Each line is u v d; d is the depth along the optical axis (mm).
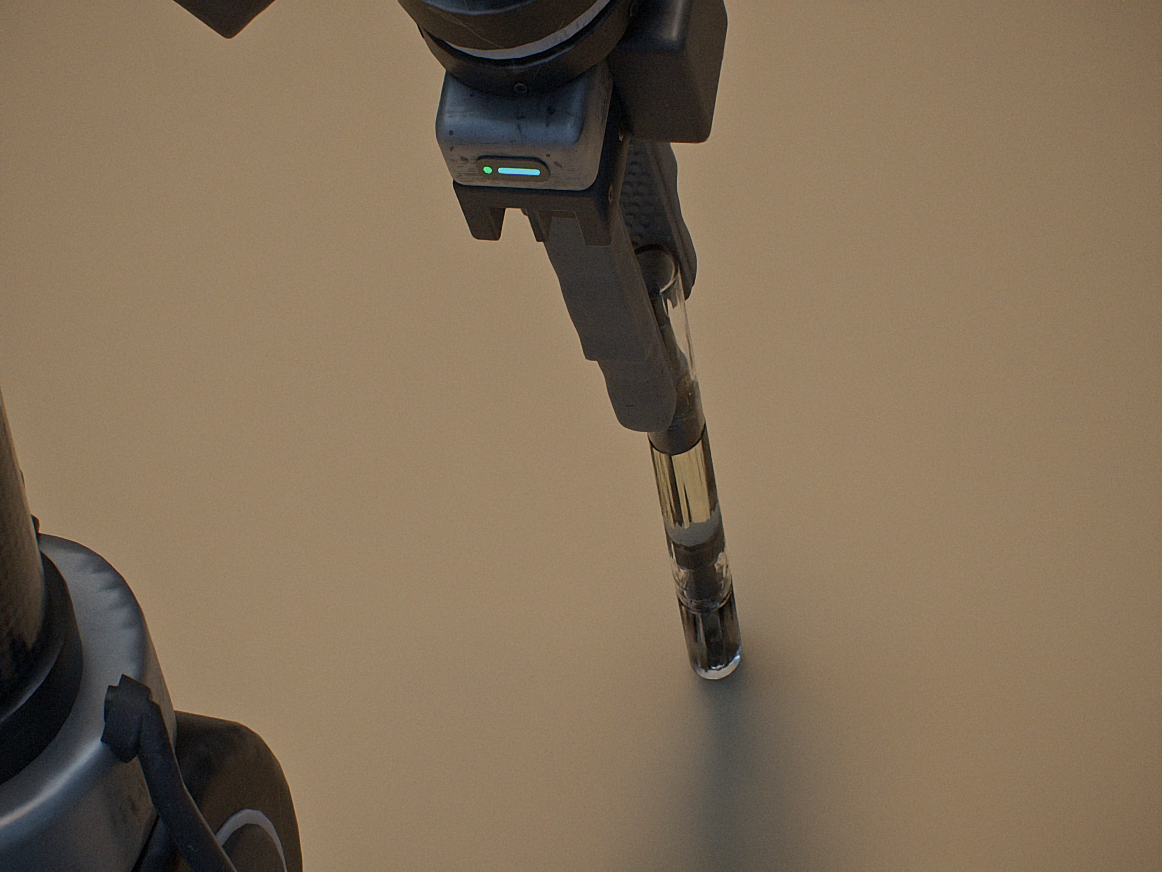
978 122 1090
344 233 1120
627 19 769
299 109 1160
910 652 971
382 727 994
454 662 1003
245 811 576
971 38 1114
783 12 1139
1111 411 1008
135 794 542
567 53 761
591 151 773
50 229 1150
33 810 525
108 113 1179
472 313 1086
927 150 1087
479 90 776
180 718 577
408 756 985
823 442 1024
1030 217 1061
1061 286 1041
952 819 934
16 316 1128
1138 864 913
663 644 991
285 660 1016
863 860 932
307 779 988
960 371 1029
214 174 1150
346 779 985
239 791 574
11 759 528
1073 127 1080
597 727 978
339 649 1015
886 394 1030
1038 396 1017
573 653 995
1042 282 1044
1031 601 972
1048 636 964
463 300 1090
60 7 1218
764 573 999
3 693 527
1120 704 945
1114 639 959
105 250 1138
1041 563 980
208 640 1027
